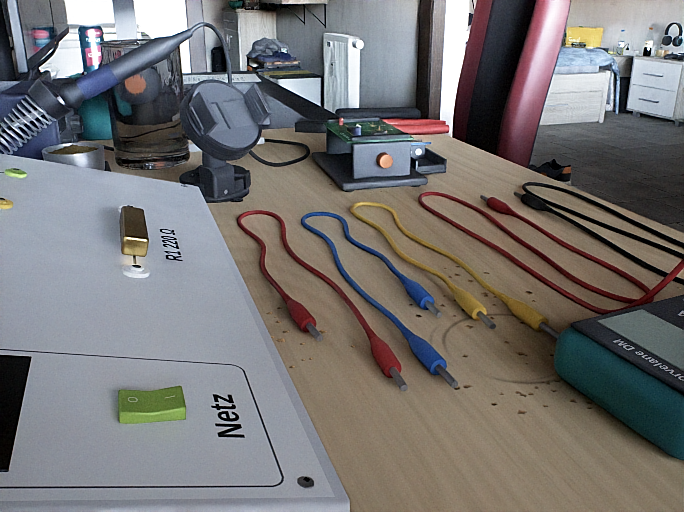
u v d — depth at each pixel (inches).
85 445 7.98
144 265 13.99
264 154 31.48
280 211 23.20
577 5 267.13
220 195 23.84
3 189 16.45
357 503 9.88
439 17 116.67
